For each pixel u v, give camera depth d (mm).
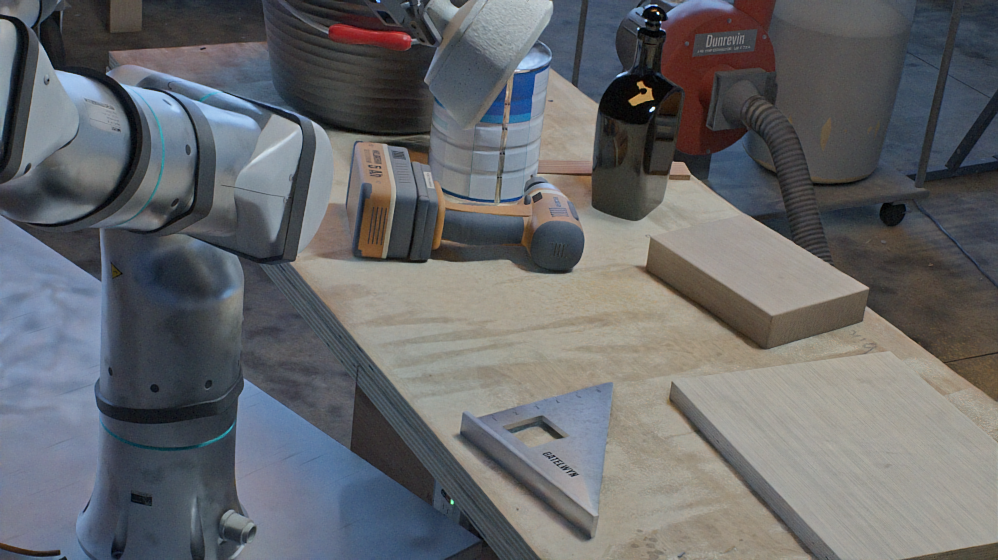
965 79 5646
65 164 1288
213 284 1637
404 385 1737
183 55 2410
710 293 1933
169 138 1403
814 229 3999
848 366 1830
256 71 2391
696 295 1951
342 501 1854
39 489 1817
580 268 1996
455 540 1817
